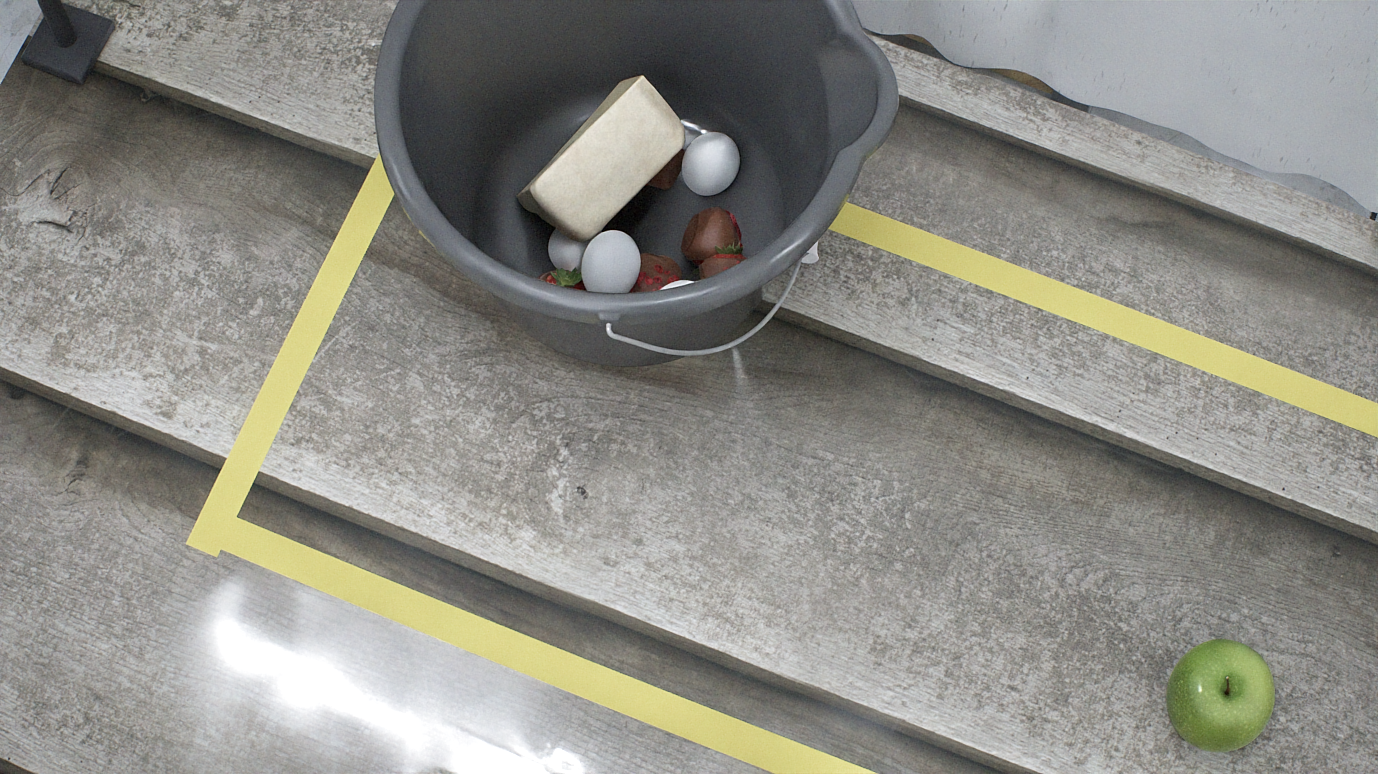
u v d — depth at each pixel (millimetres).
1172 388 1747
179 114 1830
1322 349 1760
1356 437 1733
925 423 1736
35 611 1676
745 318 1737
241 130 1824
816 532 1704
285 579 1688
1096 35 1739
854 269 1782
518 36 1723
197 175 1809
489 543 1699
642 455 1725
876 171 1813
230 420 1733
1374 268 1786
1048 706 1656
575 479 1718
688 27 1747
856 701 1657
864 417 1737
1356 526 1707
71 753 1637
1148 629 1677
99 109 1831
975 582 1690
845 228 1794
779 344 1759
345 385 1744
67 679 1657
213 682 1658
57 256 1783
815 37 1631
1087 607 1683
